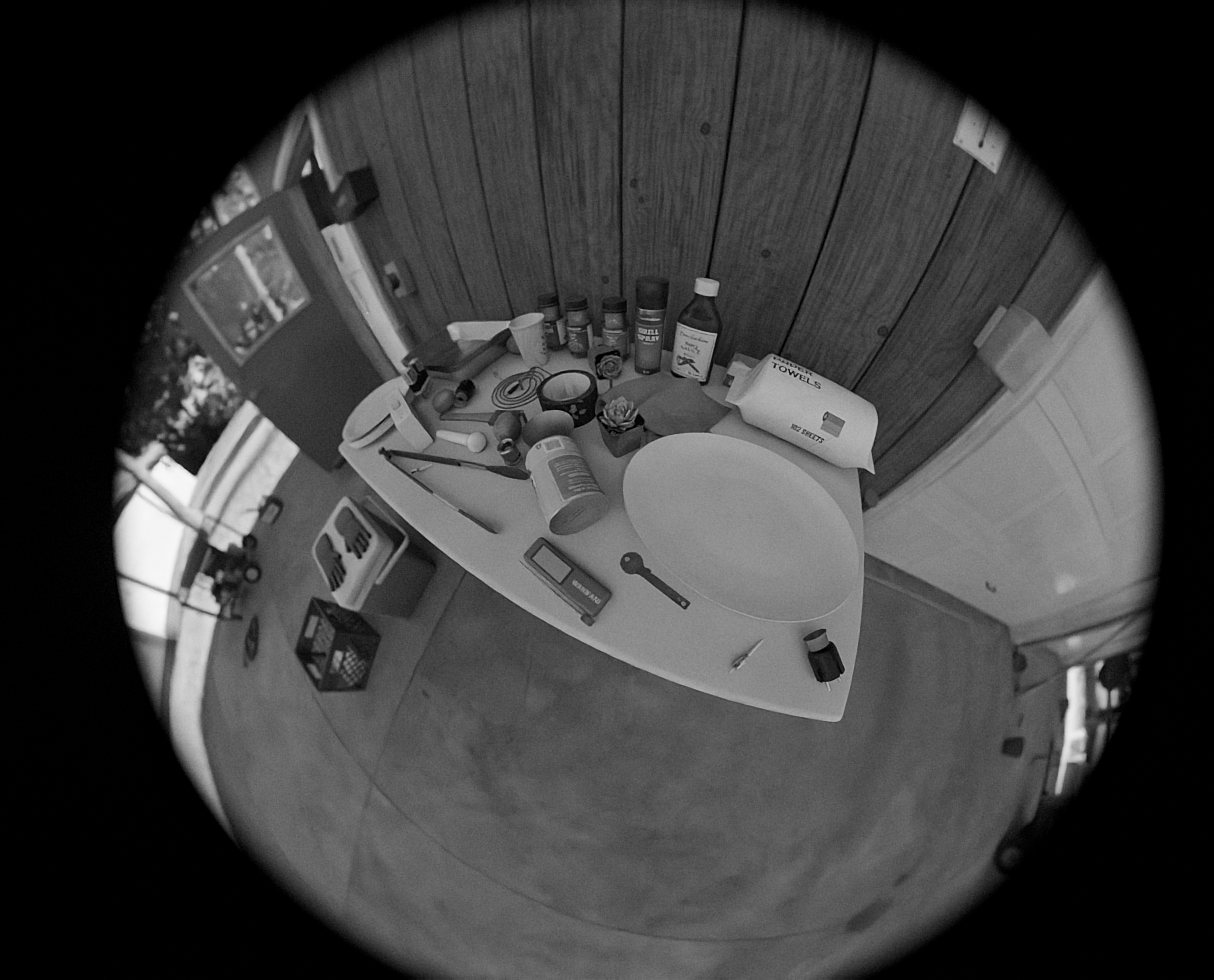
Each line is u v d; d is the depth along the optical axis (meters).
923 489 0.479
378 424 0.381
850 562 0.273
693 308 0.343
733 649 0.248
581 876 0.347
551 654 0.849
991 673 0.542
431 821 0.373
